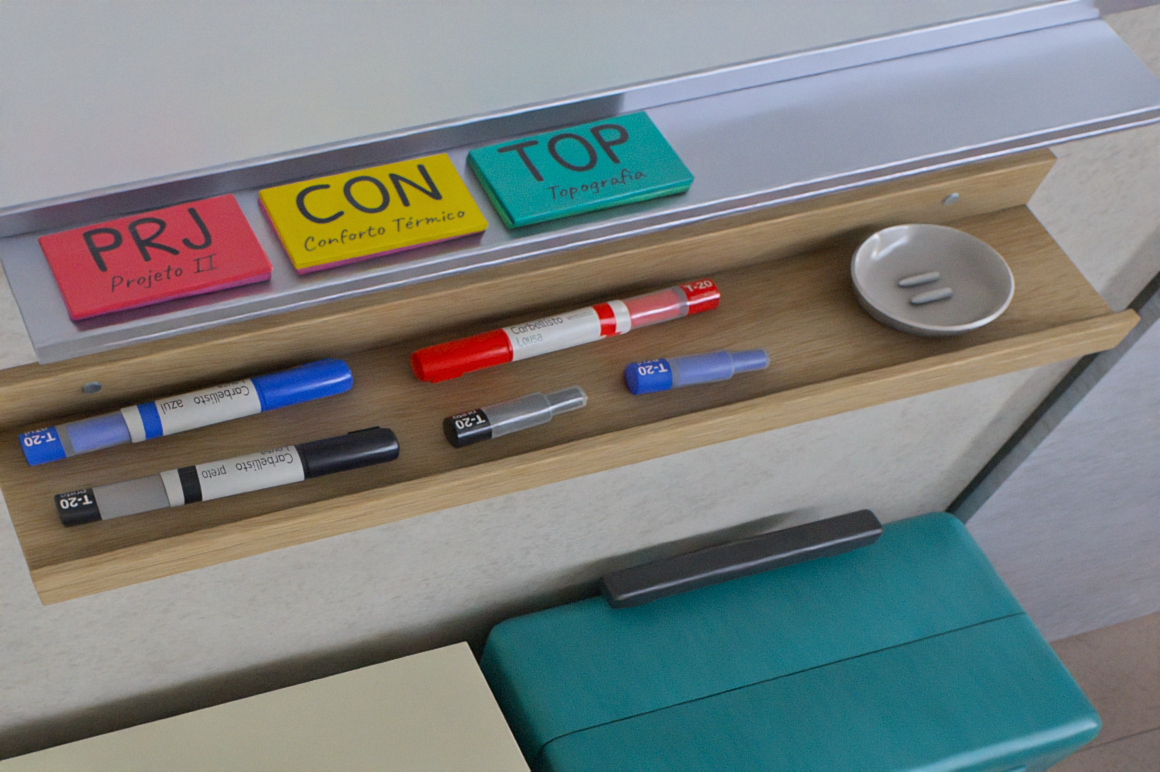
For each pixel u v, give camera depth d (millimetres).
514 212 524
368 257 519
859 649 1008
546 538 958
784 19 540
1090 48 582
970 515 1121
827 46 560
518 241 517
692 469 923
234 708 971
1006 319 680
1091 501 1174
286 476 615
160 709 1043
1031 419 1034
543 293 660
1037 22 582
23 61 454
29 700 956
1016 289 689
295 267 513
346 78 502
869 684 995
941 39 574
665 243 653
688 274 682
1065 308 684
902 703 989
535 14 500
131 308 507
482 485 628
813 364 665
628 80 546
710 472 936
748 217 661
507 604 1052
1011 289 667
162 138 503
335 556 886
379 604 980
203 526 616
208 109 496
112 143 498
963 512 1129
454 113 535
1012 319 680
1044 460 1049
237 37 470
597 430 644
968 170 678
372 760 956
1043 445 1019
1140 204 770
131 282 504
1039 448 1022
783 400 643
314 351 650
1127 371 936
